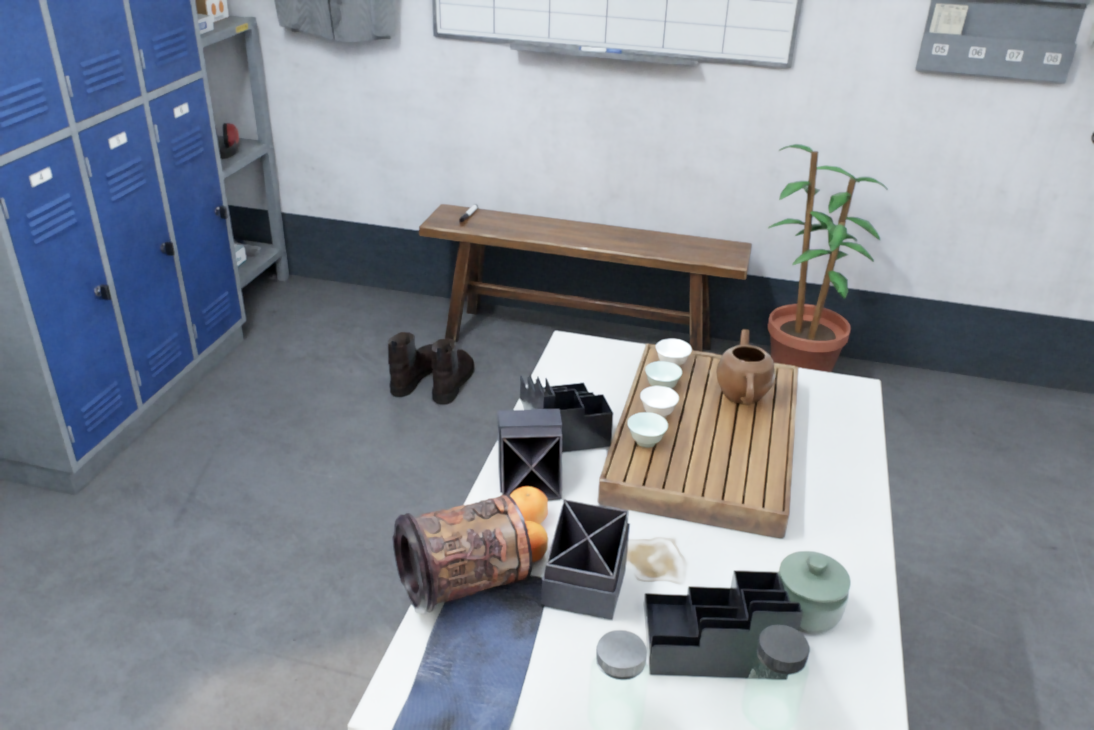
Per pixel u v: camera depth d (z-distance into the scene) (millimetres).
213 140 2926
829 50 2844
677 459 1501
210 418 2914
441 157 3351
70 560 2370
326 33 3141
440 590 1215
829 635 1254
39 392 2410
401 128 3334
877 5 2749
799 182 2787
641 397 1585
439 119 3280
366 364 3210
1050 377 3182
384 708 1135
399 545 1288
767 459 1570
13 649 2124
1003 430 2974
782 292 3276
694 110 3038
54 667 2085
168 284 2816
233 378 3112
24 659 2101
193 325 2971
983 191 2935
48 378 2390
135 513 2528
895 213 3039
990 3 2670
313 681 2071
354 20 3096
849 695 1170
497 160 3302
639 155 3161
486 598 1291
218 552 2409
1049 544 2520
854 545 1406
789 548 1397
